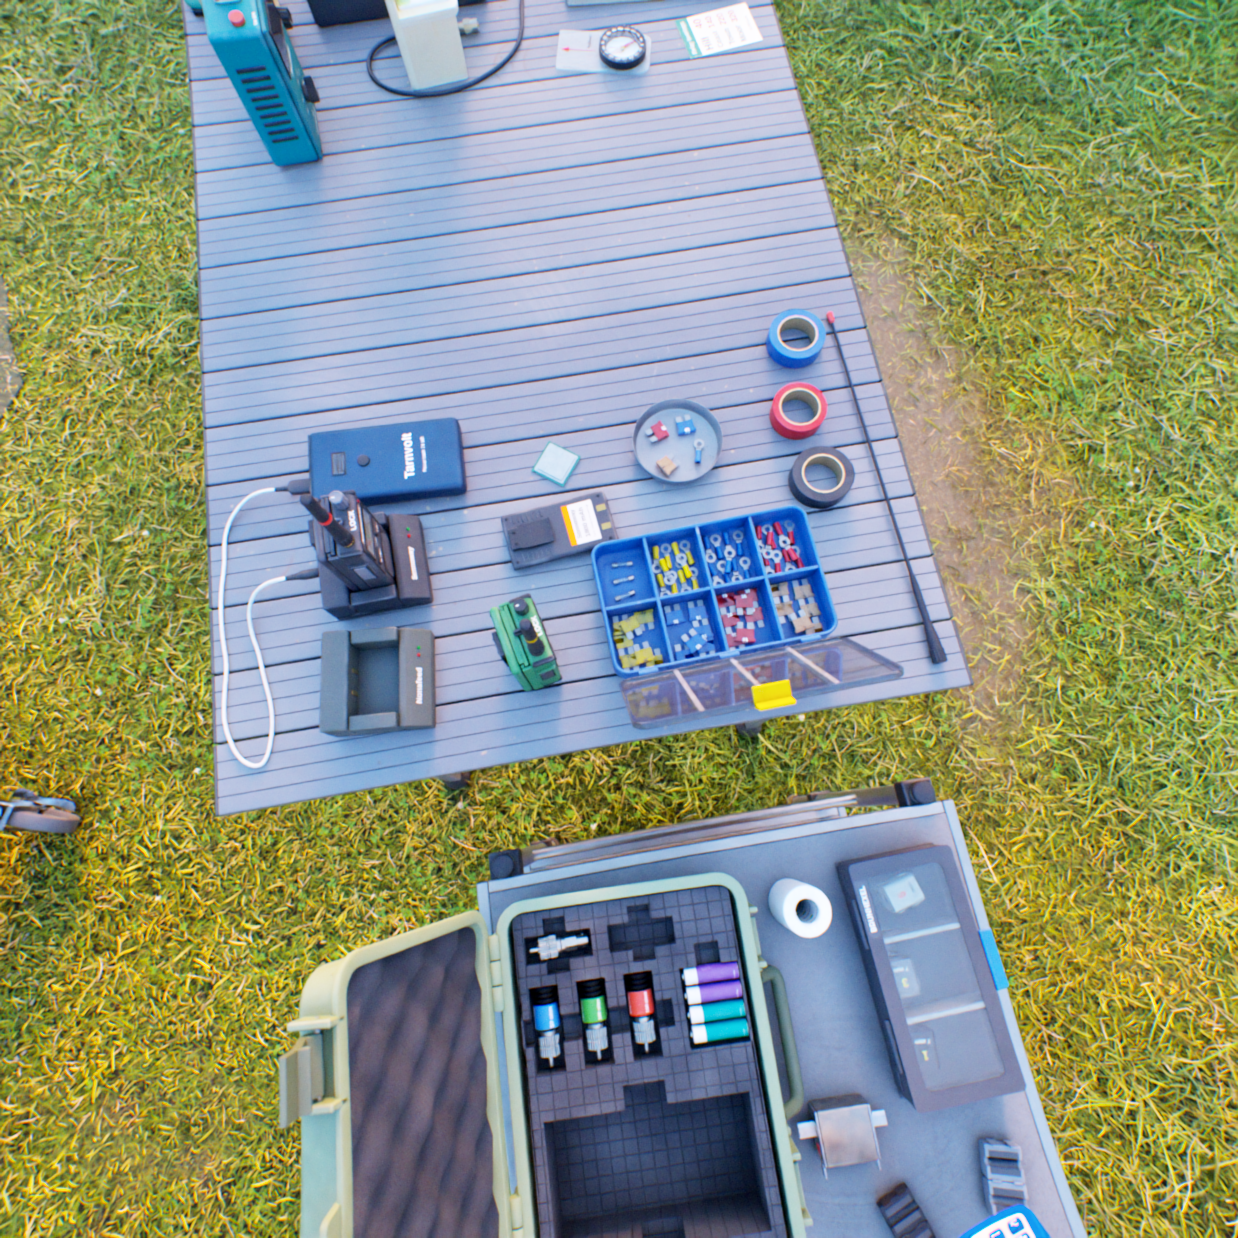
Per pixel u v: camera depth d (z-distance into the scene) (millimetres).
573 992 695
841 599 755
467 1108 630
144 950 1338
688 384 820
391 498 769
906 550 768
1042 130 1800
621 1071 679
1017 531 1534
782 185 890
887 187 1760
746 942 702
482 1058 667
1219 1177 1256
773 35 945
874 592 757
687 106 917
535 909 710
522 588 759
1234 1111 1275
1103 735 1431
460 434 787
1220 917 1349
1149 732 1400
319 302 848
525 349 831
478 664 739
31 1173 1261
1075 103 1818
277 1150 1260
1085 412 1604
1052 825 1389
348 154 900
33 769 1422
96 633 1485
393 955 577
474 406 813
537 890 797
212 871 1371
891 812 817
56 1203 1247
